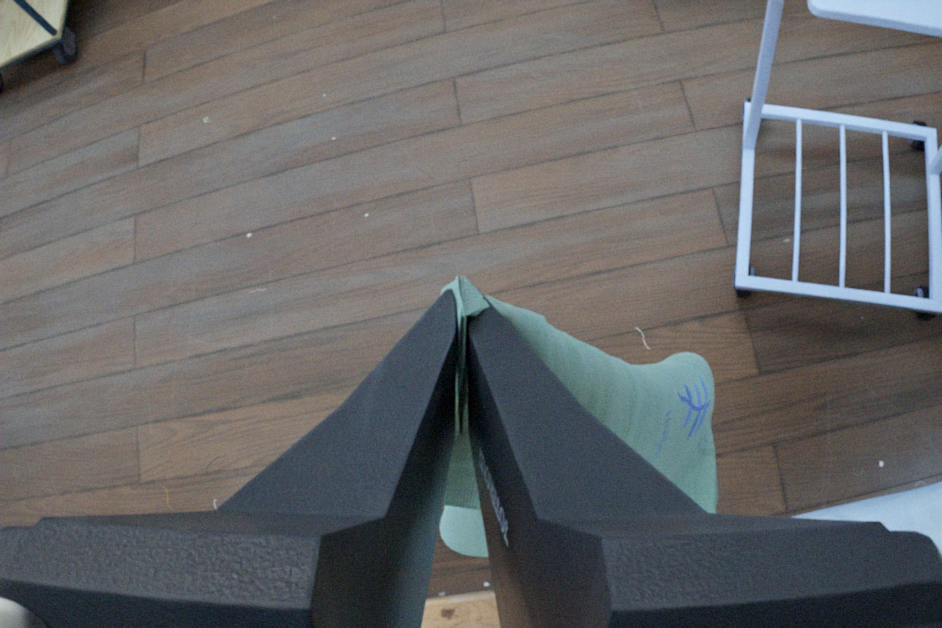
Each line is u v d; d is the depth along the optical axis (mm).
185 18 1915
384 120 1686
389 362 102
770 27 1052
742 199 1390
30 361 1738
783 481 1324
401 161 1650
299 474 79
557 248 1527
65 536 51
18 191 1895
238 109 1785
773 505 1318
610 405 211
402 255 1592
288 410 1558
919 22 553
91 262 1768
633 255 1491
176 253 1716
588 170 1556
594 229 1521
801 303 1398
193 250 1707
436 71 1693
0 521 1647
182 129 1809
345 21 1787
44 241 1823
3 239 1863
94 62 1955
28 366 1736
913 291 1353
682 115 1544
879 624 51
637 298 1468
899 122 1441
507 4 1704
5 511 1650
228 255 1682
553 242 1532
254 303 1637
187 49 1880
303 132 1725
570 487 78
